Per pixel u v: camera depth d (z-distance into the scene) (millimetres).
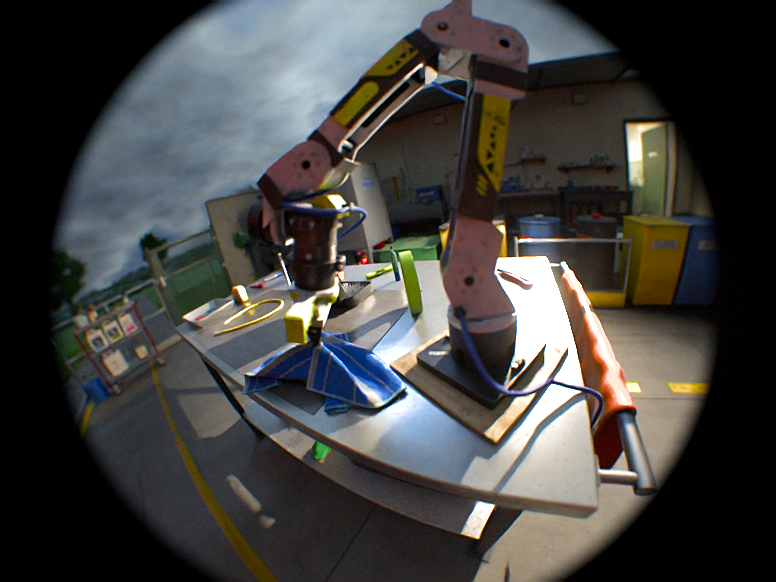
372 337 451
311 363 331
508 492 142
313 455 735
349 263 4705
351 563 483
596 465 128
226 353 501
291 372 340
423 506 523
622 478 111
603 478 120
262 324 629
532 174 3546
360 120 192
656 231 980
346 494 764
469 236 226
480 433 207
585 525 394
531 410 215
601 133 2491
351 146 244
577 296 404
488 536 319
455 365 295
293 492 780
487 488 153
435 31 137
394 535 571
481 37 132
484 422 216
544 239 1503
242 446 1045
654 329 995
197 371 1914
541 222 1505
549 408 207
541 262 602
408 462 202
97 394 1449
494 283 236
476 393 241
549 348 285
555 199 3516
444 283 246
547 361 264
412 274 429
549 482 135
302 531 603
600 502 432
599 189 2672
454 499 521
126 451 909
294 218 237
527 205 3863
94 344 1471
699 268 849
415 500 548
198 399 1484
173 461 892
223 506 678
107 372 3249
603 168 2748
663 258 1005
